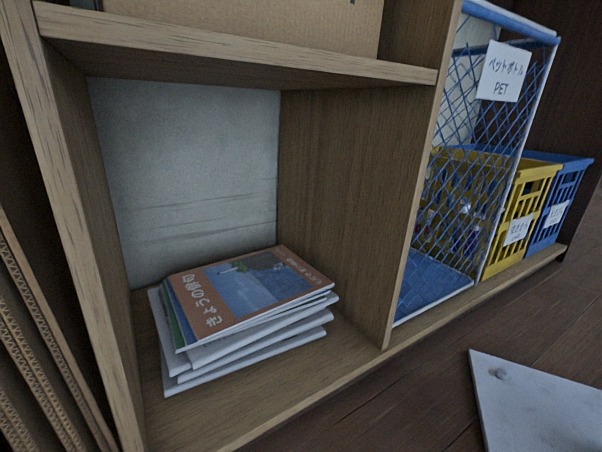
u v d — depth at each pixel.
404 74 0.326
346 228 0.556
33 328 0.249
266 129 0.724
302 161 0.652
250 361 0.482
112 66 0.312
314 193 0.631
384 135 0.441
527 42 0.567
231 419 0.402
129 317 0.461
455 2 0.327
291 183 0.712
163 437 0.377
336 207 0.572
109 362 0.253
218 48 0.216
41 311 0.246
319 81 0.378
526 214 0.765
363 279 0.537
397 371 0.563
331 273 0.625
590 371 0.584
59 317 0.264
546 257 0.907
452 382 0.545
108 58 0.247
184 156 0.642
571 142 0.944
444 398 0.514
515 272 0.812
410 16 0.374
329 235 0.608
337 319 0.600
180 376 0.417
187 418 0.400
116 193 0.595
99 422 0.310
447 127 1.128
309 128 0.608
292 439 0.440
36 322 0.244
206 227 0.728
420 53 0.370
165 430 0.385
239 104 0.667
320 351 0.520
